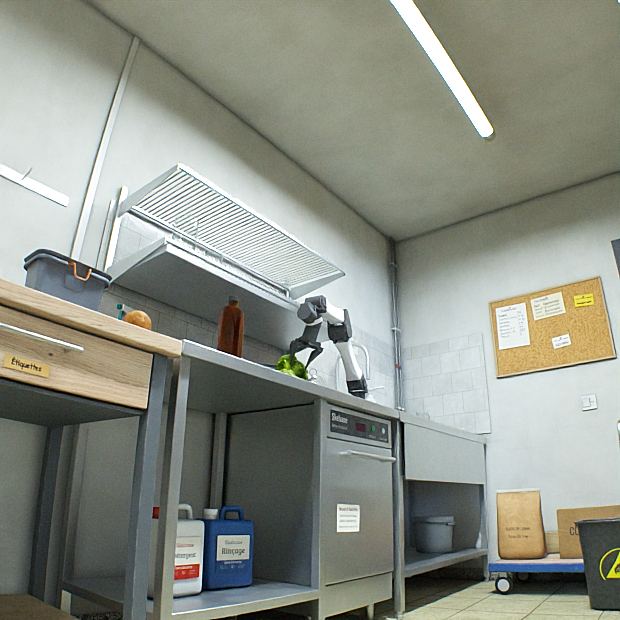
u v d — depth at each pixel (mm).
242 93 2557
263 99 2600
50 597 1382
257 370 1506
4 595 1228
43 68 1748
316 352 1832
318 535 1607
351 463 1874
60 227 1713
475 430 3165
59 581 1380
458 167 3118
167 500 1170
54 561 1427
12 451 1411
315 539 1608
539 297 3159
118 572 1597
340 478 1796
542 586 2454
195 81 2468
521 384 3076
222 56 2318
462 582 2775
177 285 1854
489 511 2946
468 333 3416
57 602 1357
